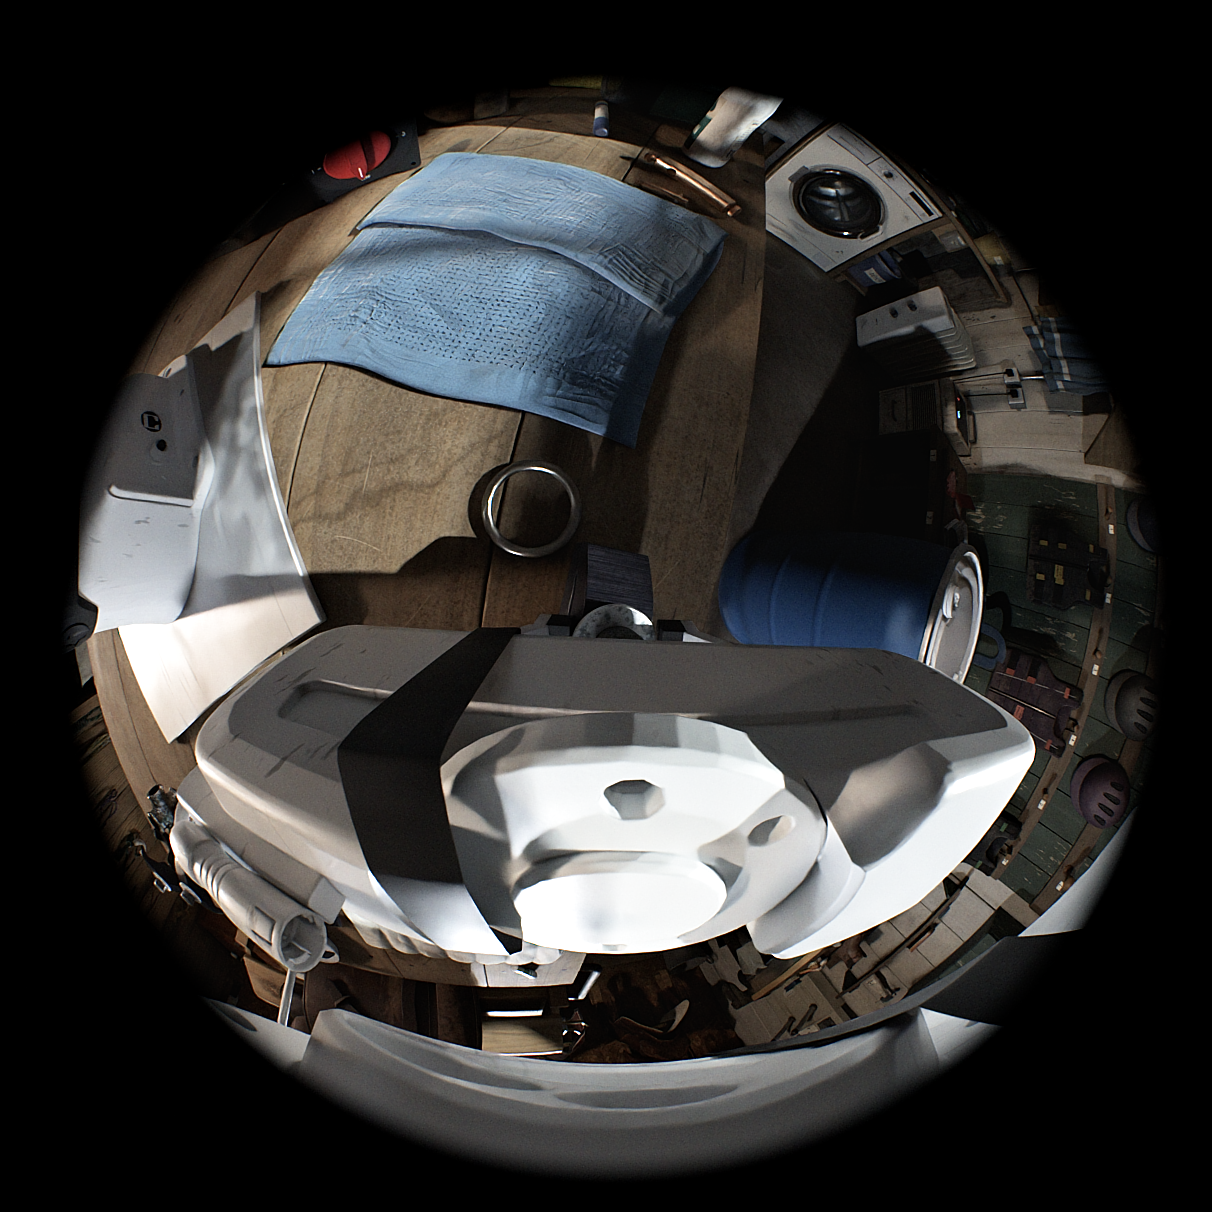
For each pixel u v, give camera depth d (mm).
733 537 1105
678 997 1544
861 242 534
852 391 1090
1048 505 466
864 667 77
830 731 55
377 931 216
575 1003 1424
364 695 57
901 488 920
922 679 67
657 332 160
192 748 126
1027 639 603
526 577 187
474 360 140
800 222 591
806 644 764
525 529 180
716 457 199
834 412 1091
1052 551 443
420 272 106
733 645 90
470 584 180
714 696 64
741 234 144
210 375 64
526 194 93
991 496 735
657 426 183
